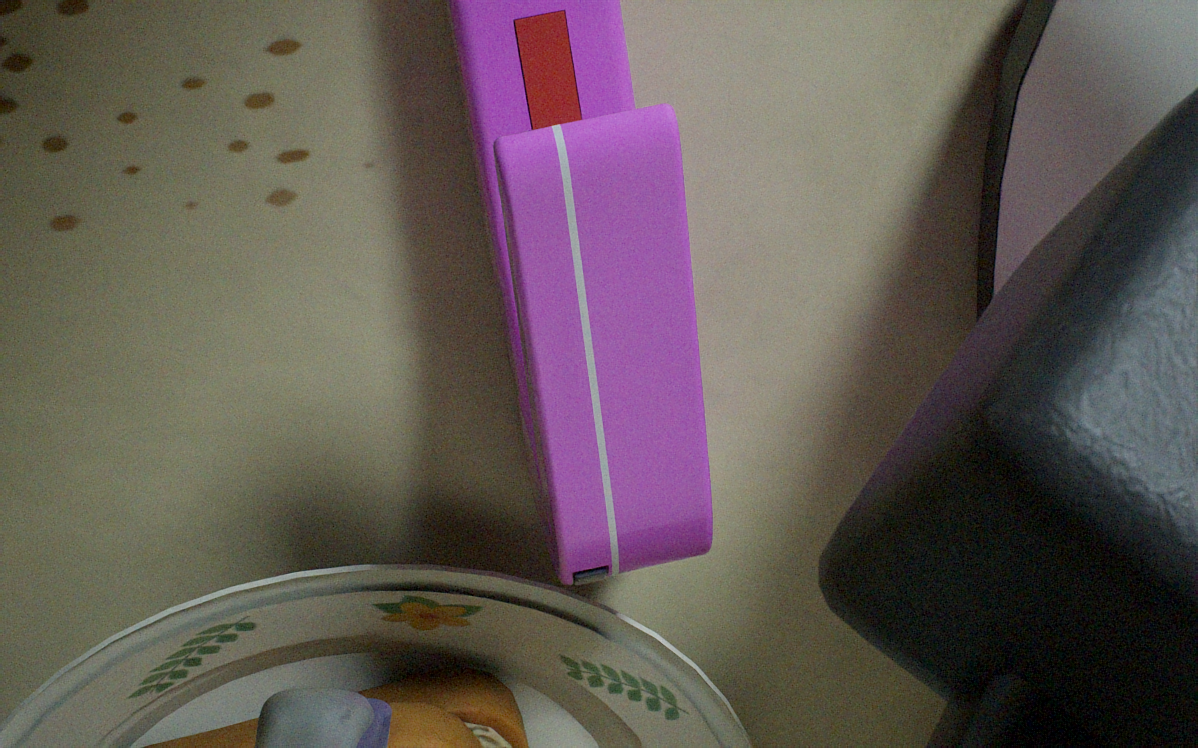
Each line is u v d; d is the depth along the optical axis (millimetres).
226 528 439
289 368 422
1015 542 96
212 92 389
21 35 376
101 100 385
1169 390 94
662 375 379
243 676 454
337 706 243
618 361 374
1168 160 99
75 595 440
